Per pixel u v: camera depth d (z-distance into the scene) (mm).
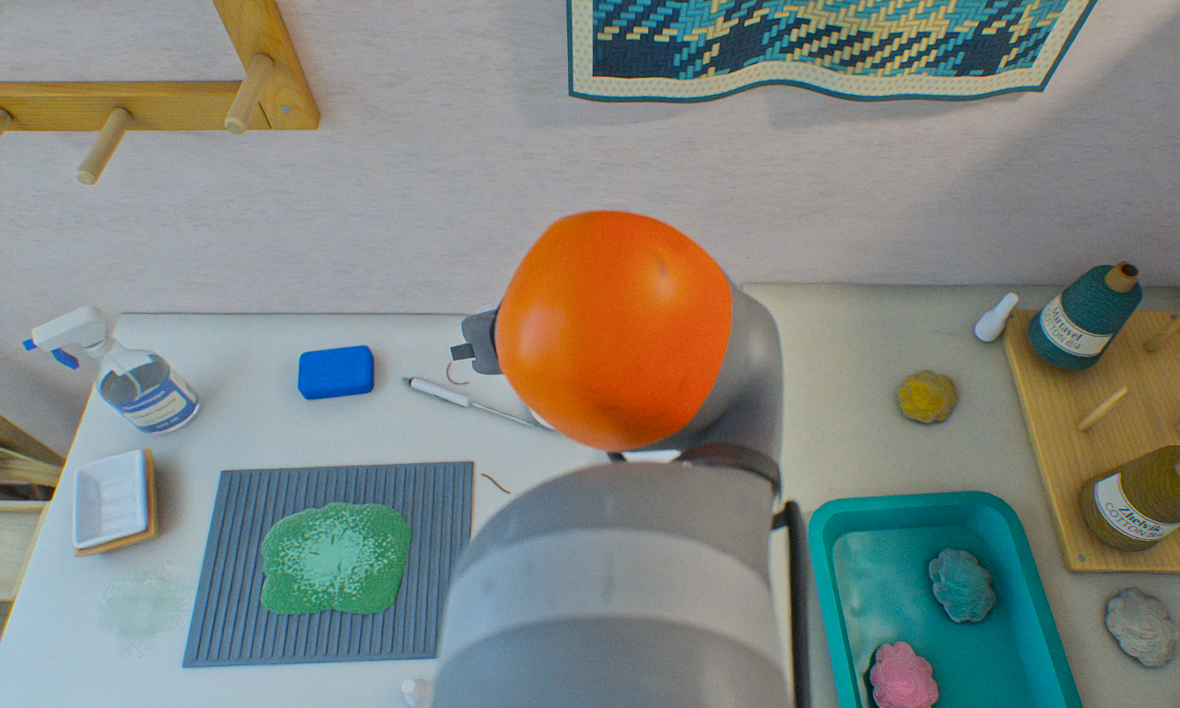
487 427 1088
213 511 1027
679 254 393
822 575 867
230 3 710
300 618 958
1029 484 953
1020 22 720
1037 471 961
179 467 1064
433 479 1043
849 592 889
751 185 938
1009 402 1007
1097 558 891
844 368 1035
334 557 985
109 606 973
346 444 1078
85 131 876
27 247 1059
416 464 1056
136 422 1043
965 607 861
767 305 1085
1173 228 992
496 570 286
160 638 954
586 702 243
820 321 1071
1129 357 1019
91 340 916
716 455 373
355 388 1096
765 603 296
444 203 973
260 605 966
